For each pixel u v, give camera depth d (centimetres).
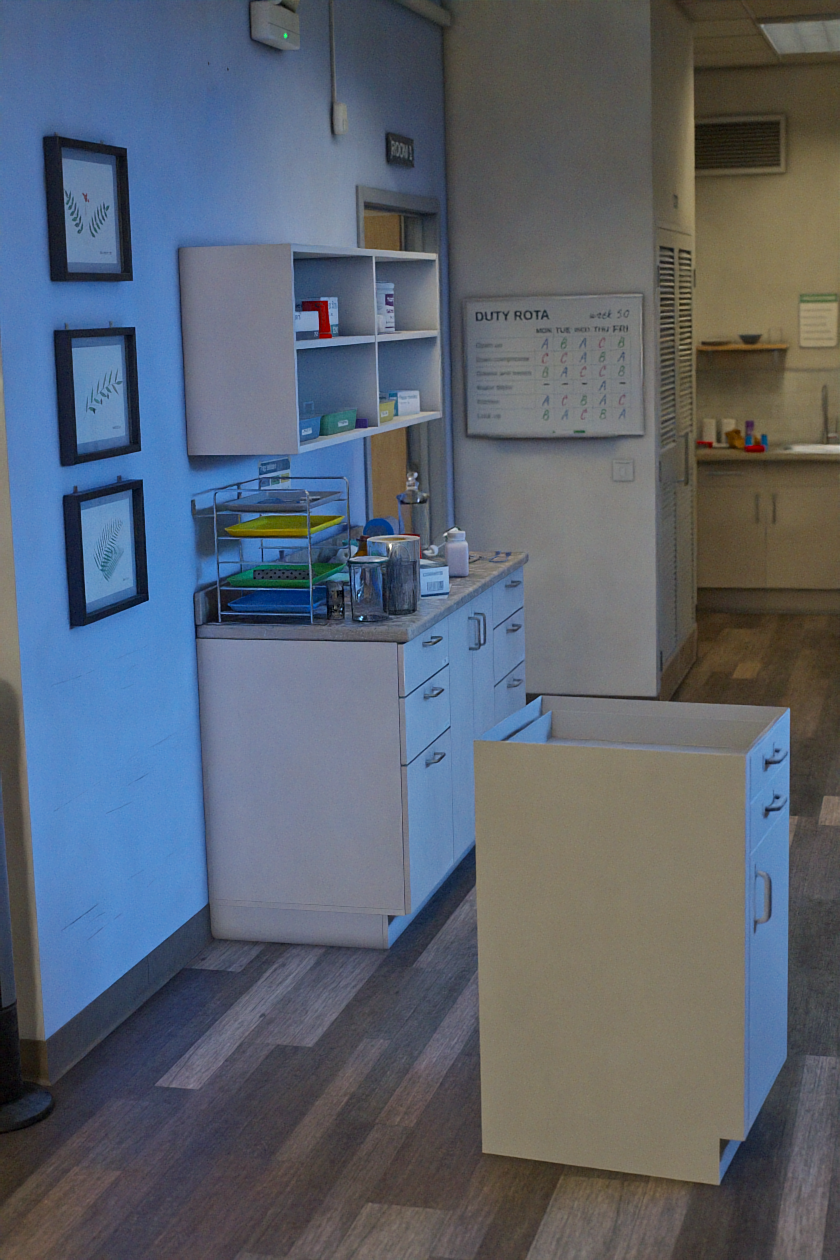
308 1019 486.2
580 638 821.5
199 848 542.2
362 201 681.5
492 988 399.5
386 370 672.6
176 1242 370.6
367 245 789.6
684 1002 384.4
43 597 443.8
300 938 544.0
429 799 551.4
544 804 388.4
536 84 786.9
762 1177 390.9
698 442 1110.1
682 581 902.4
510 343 806.5
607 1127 395.1
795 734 785.3
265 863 542.9
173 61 513.4
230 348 519.9
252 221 575.6
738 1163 397.6
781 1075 442.1
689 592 923.7
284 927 544.7
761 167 1094.0
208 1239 371.5
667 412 835.7
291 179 609.8
